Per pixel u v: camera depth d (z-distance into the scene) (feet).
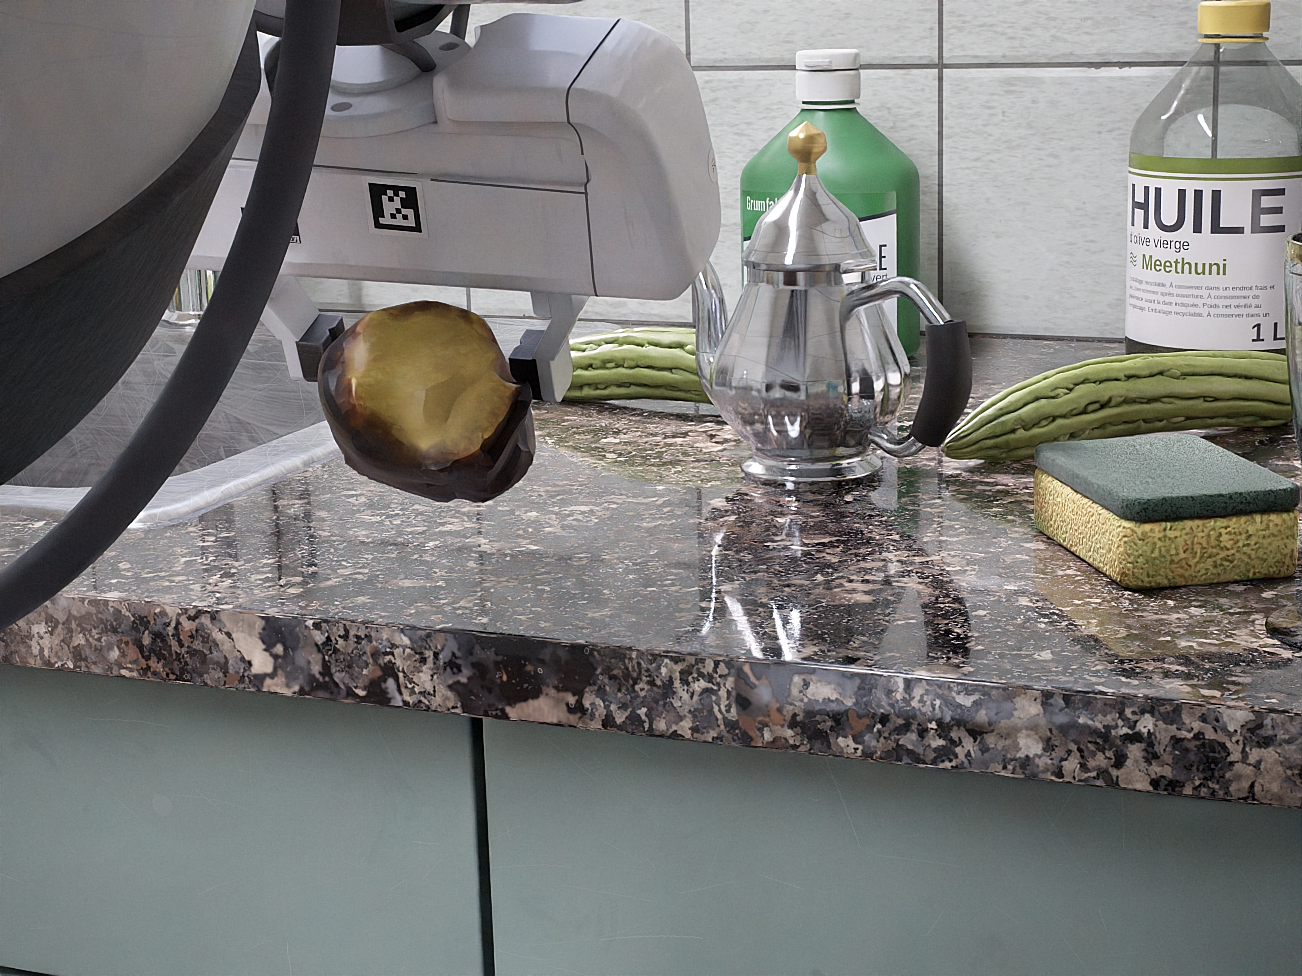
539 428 3.428
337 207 2.244
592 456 3.223
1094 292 4.039
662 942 2.543
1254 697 2.112
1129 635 2.313
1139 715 2.130
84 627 2.594
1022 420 3.073
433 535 2.803
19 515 2.969
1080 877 2.331
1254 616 2.365
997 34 4.002
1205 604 2.413
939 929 2.406
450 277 2.255
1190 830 2.274
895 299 3.853
